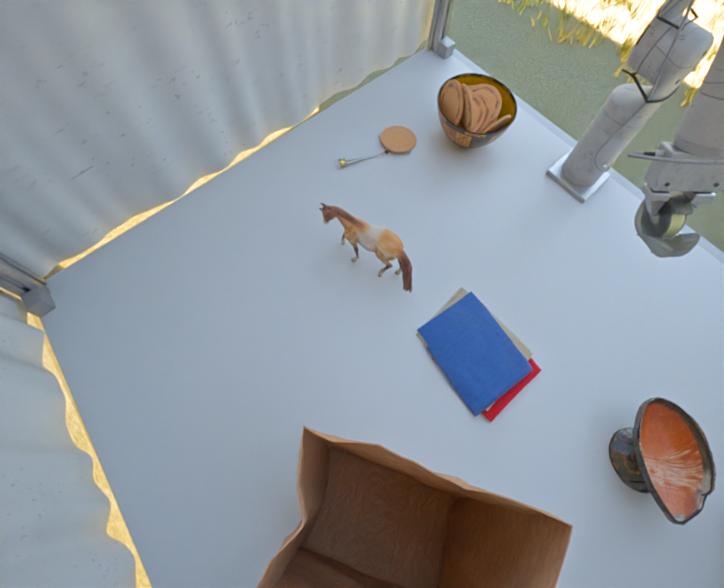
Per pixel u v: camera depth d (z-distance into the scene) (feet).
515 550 1.210
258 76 2.687
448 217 2.812
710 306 2.535
